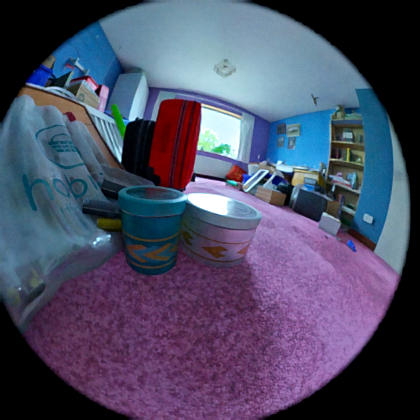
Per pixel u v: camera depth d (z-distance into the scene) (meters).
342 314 0.077
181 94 2.273
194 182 1.811
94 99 0.628
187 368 0.065
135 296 0.150
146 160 0.685
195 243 0.250
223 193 1.298
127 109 1.558
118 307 0.123
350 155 0.805
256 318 0.138
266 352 0.079
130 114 1.633
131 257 0.184
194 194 0.342
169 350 0.086
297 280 0.217
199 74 1.575
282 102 1.721
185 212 0.270
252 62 0.920
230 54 0.870
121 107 1.508
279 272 0.249
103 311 0.105
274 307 0.154
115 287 0.152
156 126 0.587
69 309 0.076
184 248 0.280
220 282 0.214
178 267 0.236
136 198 0.151
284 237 0.464
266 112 2.467
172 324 0.122
